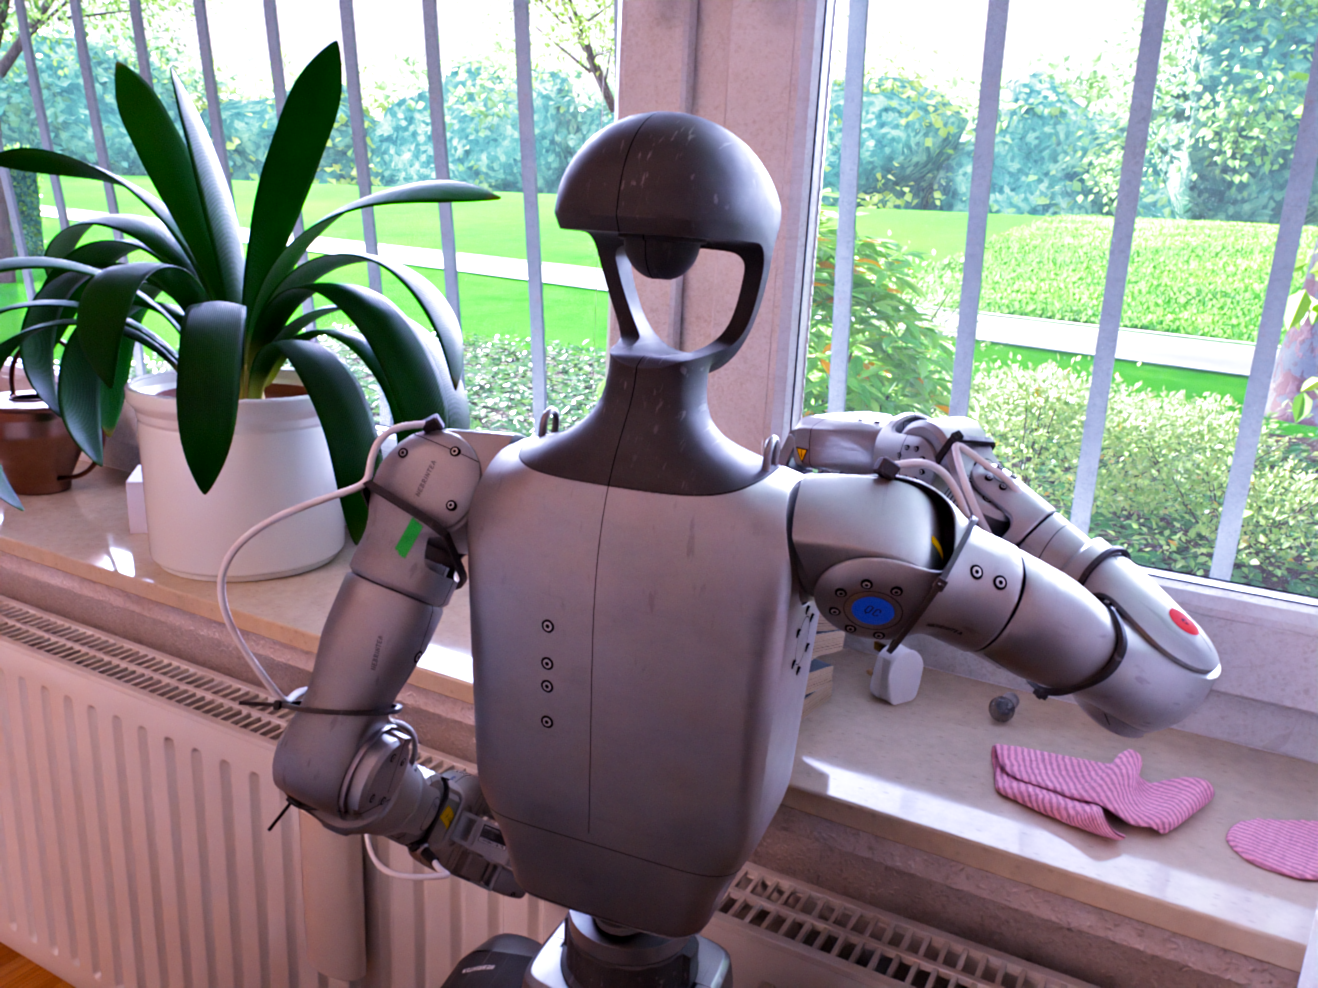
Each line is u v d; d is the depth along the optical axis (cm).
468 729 125.1
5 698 146.0
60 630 147.5
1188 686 59.7
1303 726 90.6
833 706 96.0
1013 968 90.6
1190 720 95.0
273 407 113.1
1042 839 76.8
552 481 59.7
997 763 86.6
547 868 66.2
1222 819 80.8
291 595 115.3
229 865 128.3
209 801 127.1
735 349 63.8
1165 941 75.0
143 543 129.3
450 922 111.0
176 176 121.5
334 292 106.4
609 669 59.9
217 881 129.7
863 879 103.6
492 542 61.5
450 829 86.1
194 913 133.6
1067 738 92.4
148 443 115.2
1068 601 58.5
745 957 93.3
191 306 99.9
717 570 56.4
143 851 136.3
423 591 65.5
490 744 65.4
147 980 142.4
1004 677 102.4
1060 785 82.0
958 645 59.6
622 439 58.9
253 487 115.1
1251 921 68.8
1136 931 75.8
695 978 71.6
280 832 121.7
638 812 62.1
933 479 70.3
